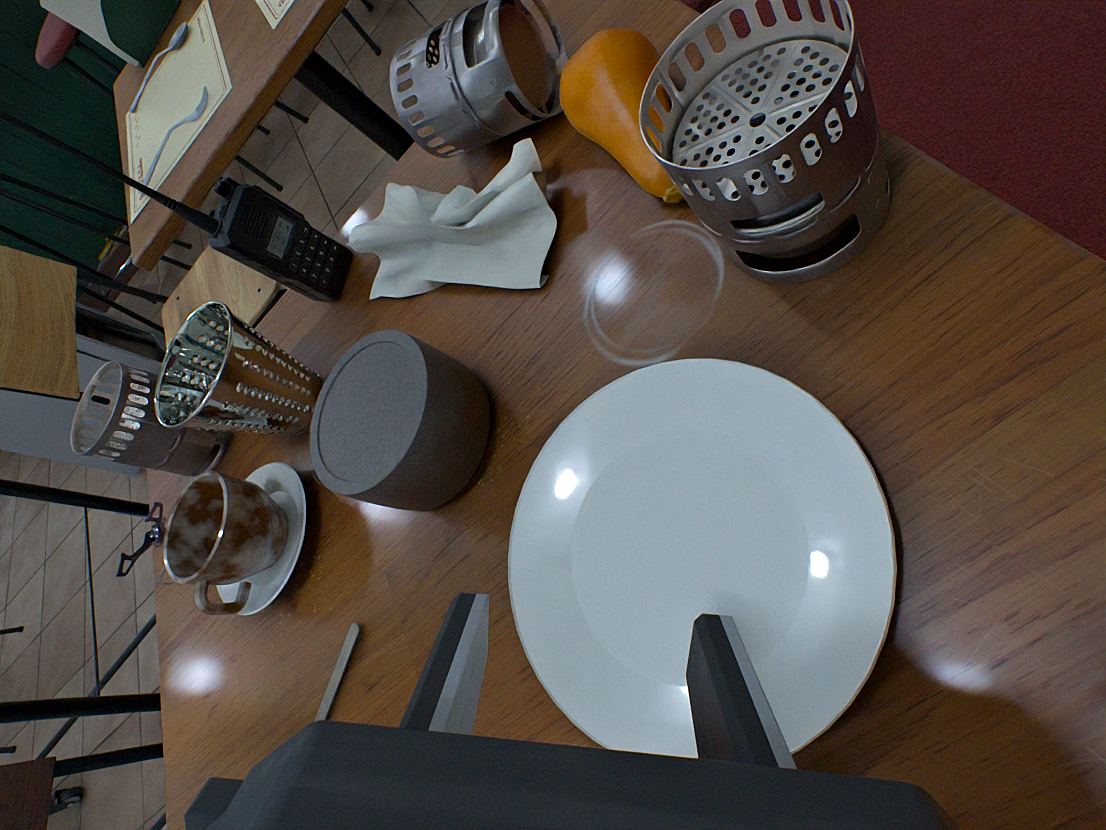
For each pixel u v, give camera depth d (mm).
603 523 352
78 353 2155
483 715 368
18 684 2522
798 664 272
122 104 1279
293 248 549
